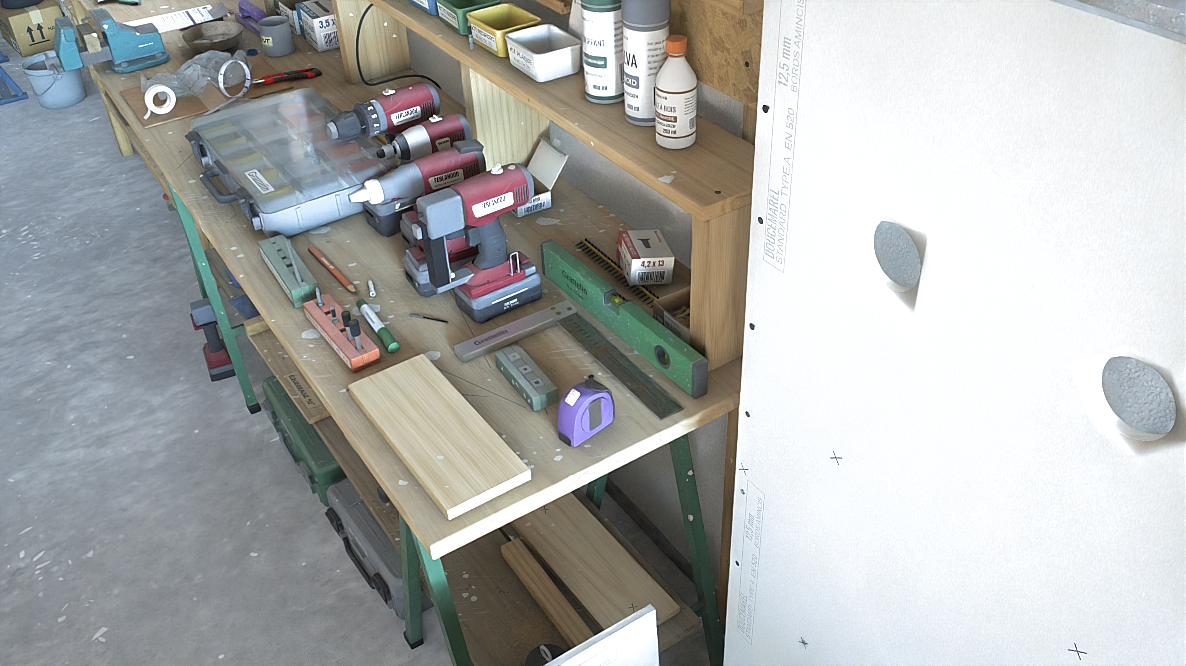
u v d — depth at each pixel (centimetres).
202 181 194.4
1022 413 85.5
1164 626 80.7
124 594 228.6
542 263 169.5
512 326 157.2
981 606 98.7
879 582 111.7
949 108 80.5
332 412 146.4
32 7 490.8
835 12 87.1
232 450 265.4
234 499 251.3
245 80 239.7
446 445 136.0
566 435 137.3
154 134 219.3
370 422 142.9
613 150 145.2
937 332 90.6
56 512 249.6
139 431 272.4
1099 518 82.5
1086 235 74.1
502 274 159.1
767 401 117.6
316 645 216.2
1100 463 80.4
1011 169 77.6
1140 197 69.4
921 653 109.8
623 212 193.3
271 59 250.8
